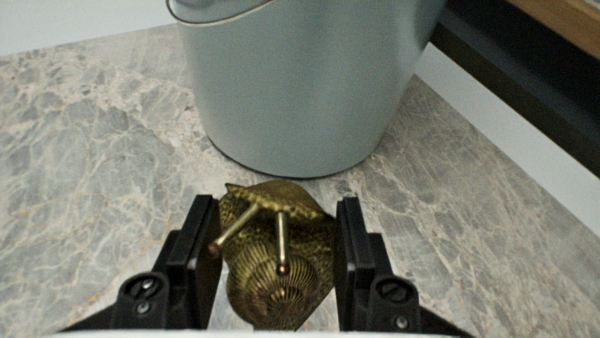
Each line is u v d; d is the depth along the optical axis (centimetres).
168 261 11.3
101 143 43.5
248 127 37.3
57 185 39.6
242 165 43.5
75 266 34.7
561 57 59.1
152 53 53.9
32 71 49.5
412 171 45.3
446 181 44.9
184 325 11.4
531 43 62.2
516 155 48.7
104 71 50.8
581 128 59.8
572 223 42.9
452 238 40.3
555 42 59.2
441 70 58.1
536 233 41.7
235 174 42.6
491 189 44.8
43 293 33.1
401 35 30.9
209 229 13.3
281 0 26.9
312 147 38.2
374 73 32.8
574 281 38.6
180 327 11.4
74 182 40.0
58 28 55.5
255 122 36.4
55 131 43.9
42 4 58.7
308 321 33.7
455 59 168.6
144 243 36.7
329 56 30.2
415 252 38.9
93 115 45.9
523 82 65.3
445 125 50.7
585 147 134.7
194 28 32.6
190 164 42.9
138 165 42.1
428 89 54.9
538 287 37.8
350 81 32.5
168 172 41.9
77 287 33.6
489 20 67.0
